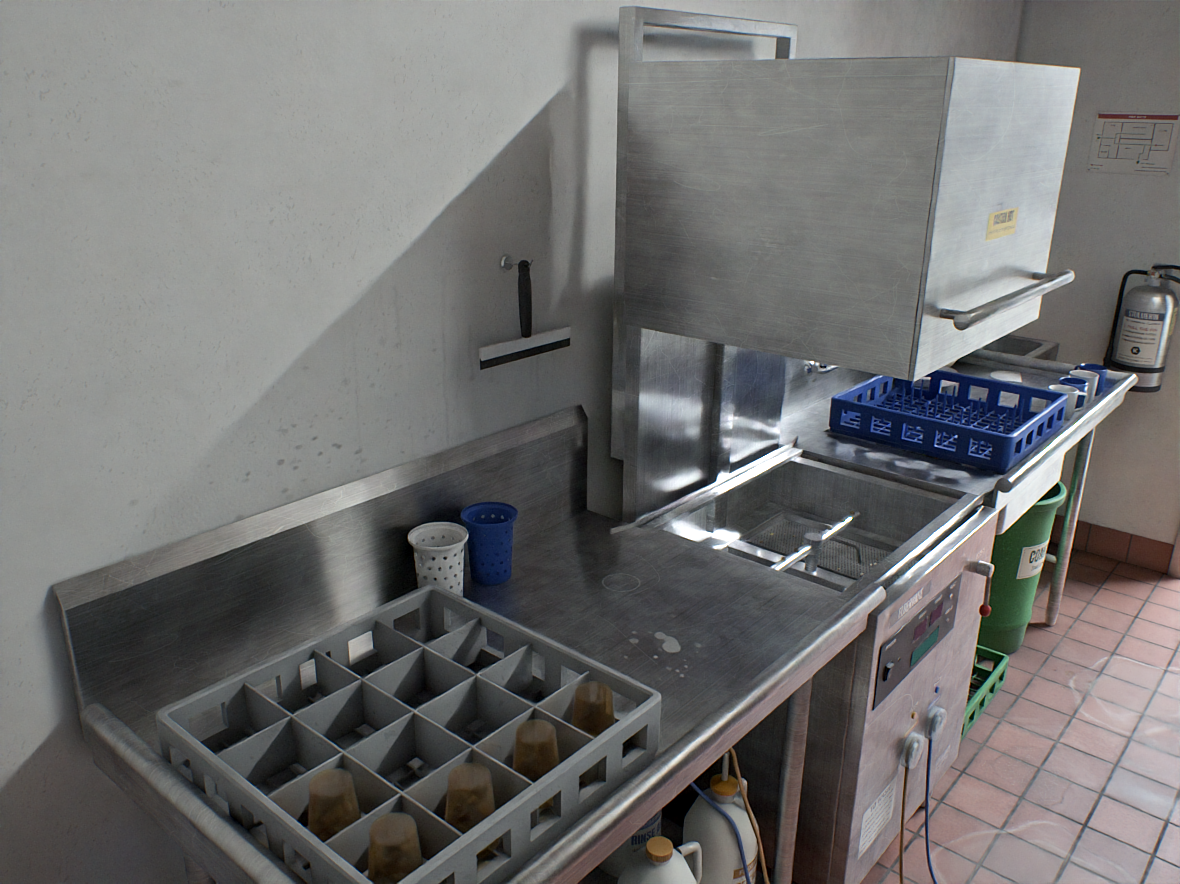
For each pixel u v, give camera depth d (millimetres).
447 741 1303
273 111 1435
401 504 1774
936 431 2540
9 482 1271
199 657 1521
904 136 1544
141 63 1277
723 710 1400
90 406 1329
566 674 1497
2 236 1199
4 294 1215
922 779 2302
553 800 1231
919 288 1591
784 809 1890
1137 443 3770
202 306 1420
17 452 1270
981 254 1750
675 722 1468
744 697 1432
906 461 2530
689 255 1871
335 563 1687
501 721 1413
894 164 1566
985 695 2912
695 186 1823
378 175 1603
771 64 1662
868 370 1686
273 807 1141
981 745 2798
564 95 1892
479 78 1720
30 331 1248
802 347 1760
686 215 1852
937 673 2194
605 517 2177
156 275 1357
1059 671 3163
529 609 1785
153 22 1277
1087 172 3647
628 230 1952
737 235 1790
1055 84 1850
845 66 1578
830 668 1905
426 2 1598
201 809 1199
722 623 1744
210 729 1441
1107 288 3702
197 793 1226
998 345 3882
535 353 1915
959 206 1615
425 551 1732
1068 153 3673
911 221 1571
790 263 1733
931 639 2085
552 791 1200
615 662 1621
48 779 1405
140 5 1260
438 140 1681
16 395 1253
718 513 2396
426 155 1669
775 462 2514
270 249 1483
